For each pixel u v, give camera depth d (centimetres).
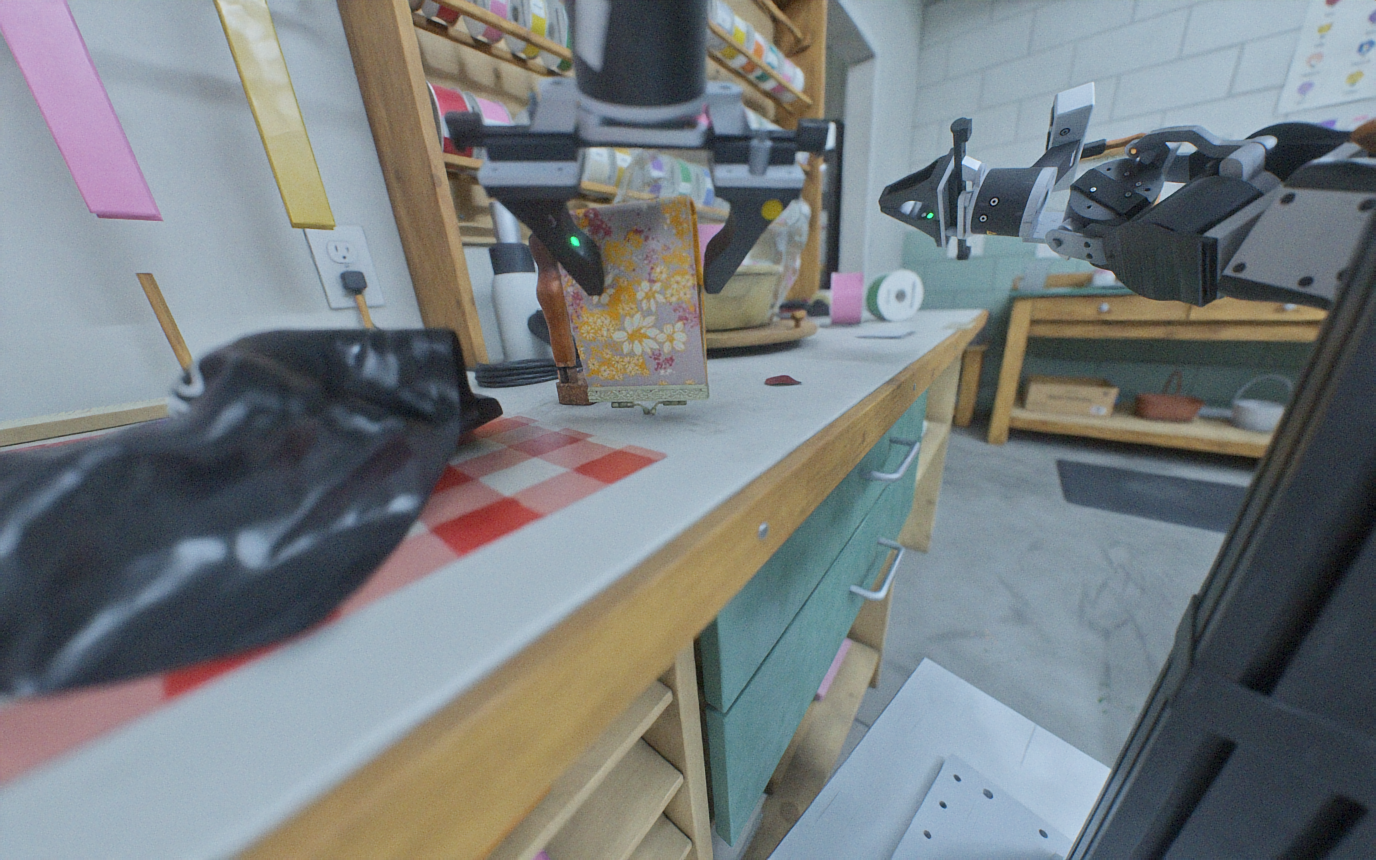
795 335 55.5
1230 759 15.3
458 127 16.9
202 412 11.0
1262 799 14.9
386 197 59.5
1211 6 185.5
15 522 8.6
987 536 155.8
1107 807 21.1
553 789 19.6
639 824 24.8
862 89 205.3
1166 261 25.3
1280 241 20.2
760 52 101.4
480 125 17.2
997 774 40.3
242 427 11.4
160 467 10.5
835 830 37.0
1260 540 13.4
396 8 43.1
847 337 68.8
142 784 7.2
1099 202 30.7
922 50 257.4
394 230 61.0
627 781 27.2
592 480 19.1
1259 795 14.9
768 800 67.6
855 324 92.4
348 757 7.6
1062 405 228.1
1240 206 23.0
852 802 39.0
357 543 14.0
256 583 12.0
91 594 9.6
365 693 8.9
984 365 291.1
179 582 11.0
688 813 29.3
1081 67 217.6
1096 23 209.2
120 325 42.8
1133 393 245.5
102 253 41.1
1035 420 228.4
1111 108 215.6
